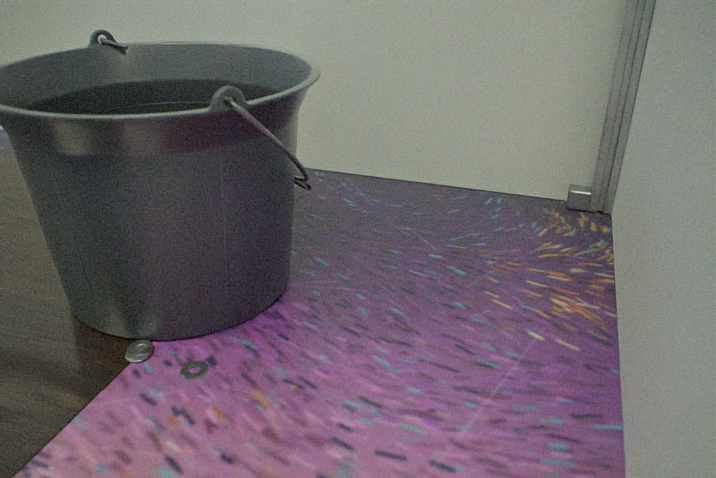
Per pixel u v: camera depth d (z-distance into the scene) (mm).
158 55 739
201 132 510
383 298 687
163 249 559
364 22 900
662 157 532
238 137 537
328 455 489
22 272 726
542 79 860
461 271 740
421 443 500
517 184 934
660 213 500
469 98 901
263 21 945
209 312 610
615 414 531
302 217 865
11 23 1083
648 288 501
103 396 545
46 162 528
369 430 512
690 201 400
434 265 752
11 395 543
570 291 703
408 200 919
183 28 989
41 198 562
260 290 642
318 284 711
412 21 879
